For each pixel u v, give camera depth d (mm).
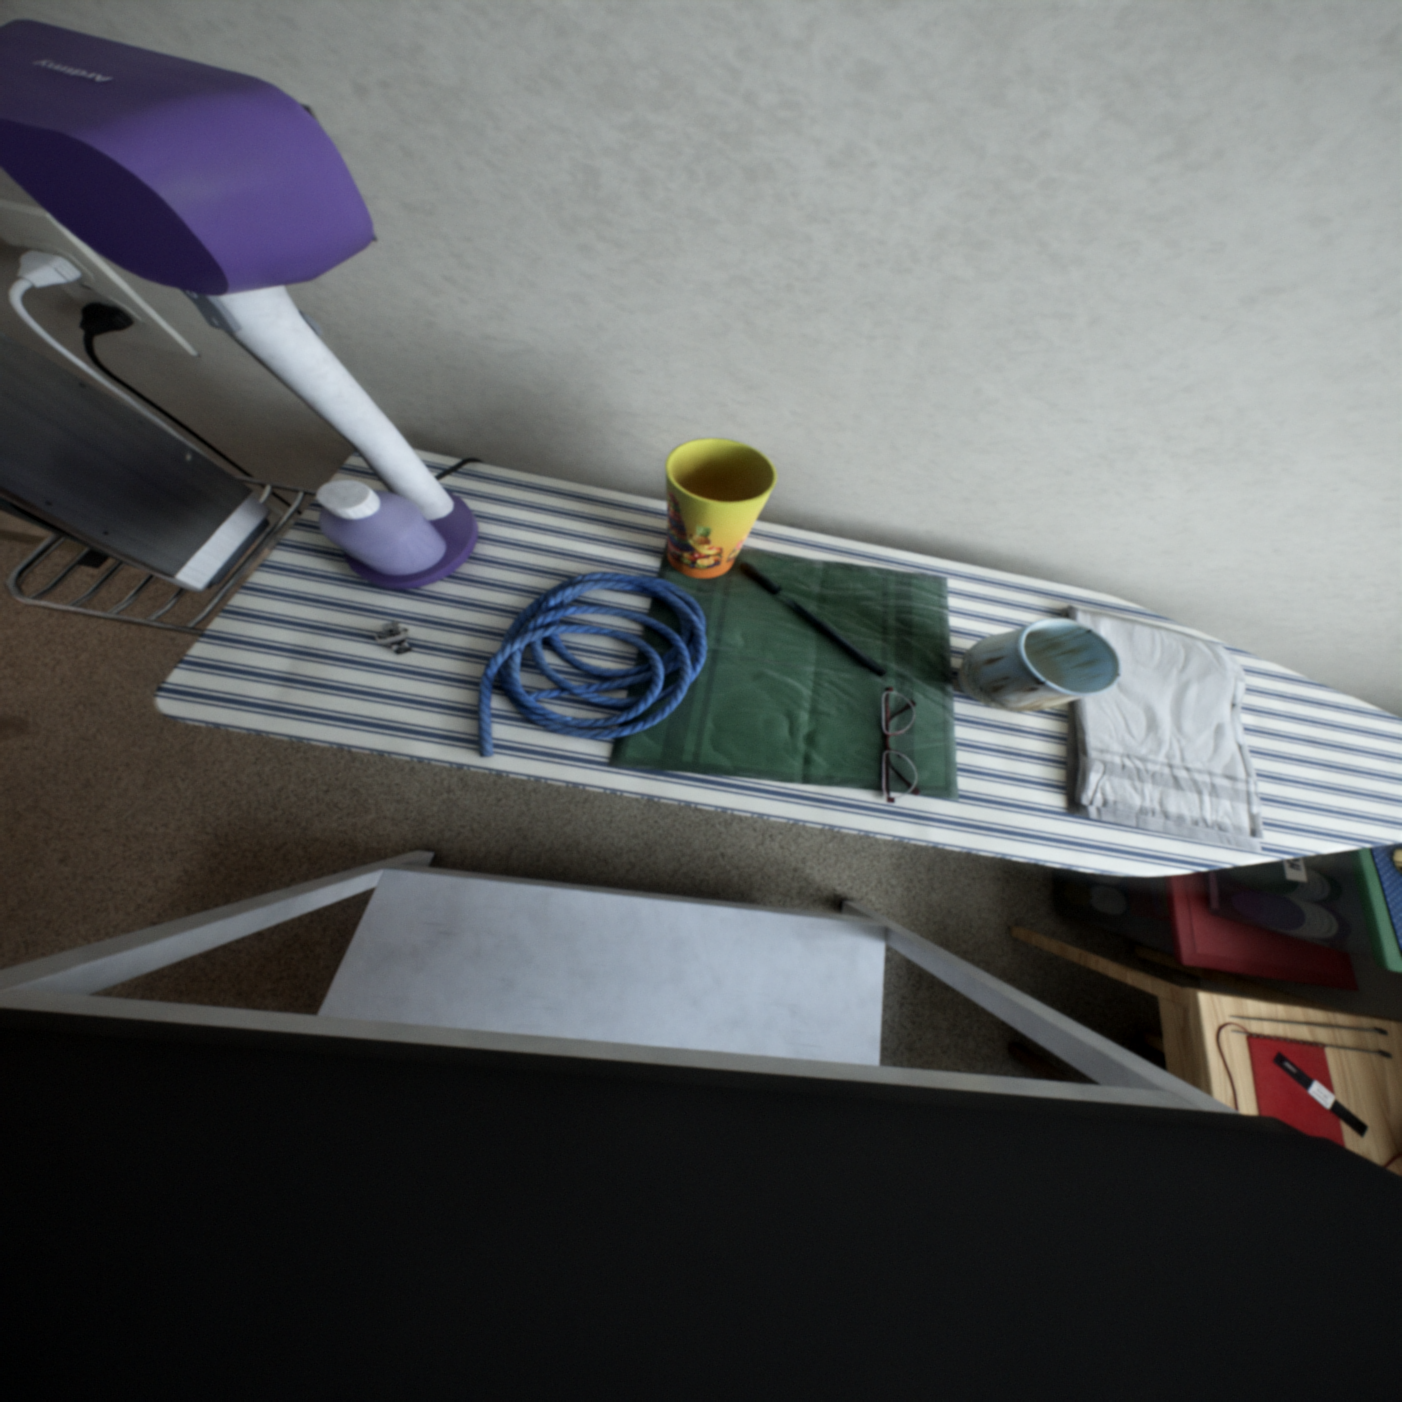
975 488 433
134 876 972
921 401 354
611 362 365
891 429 384
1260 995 941
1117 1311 203
